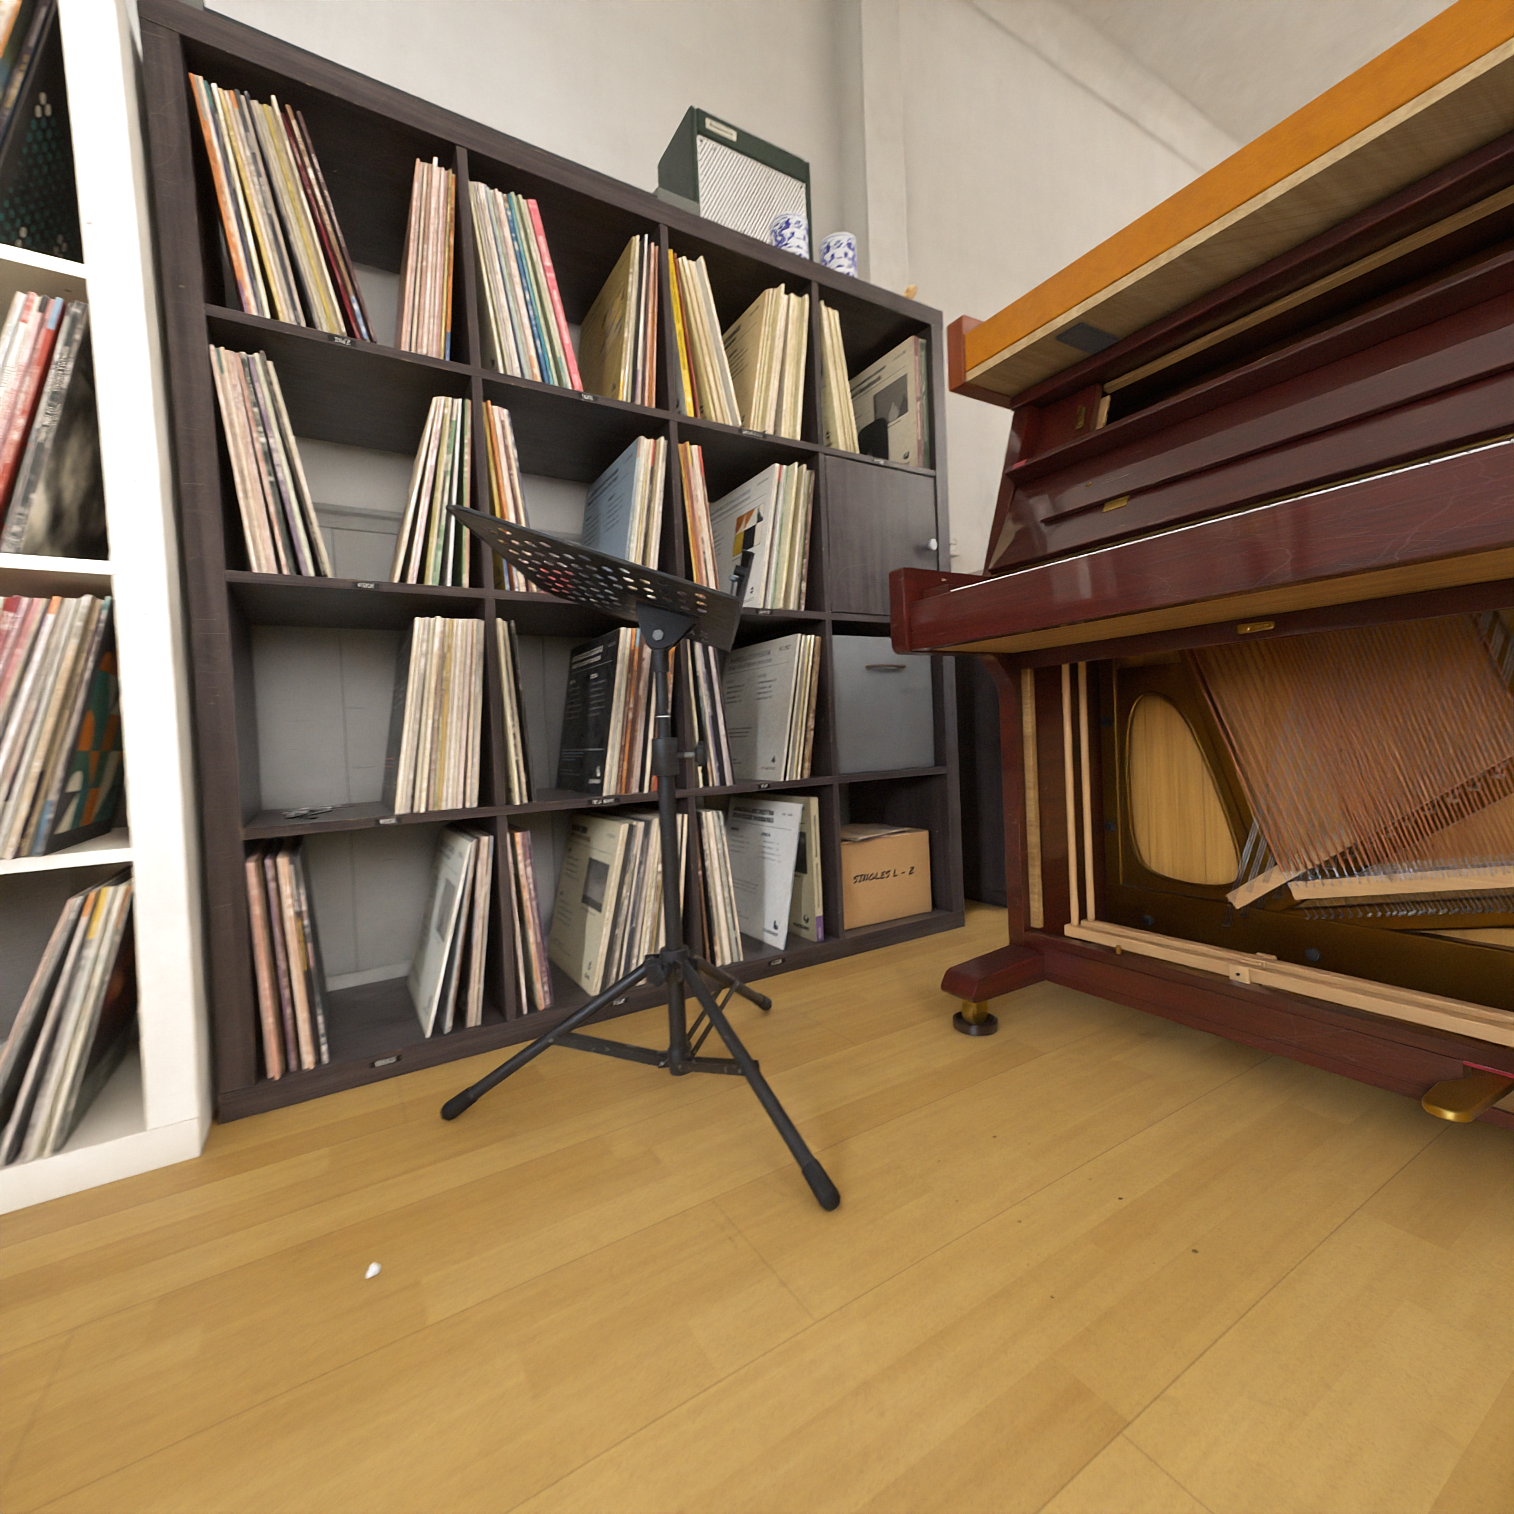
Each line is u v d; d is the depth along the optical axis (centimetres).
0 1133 90.3
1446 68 71.7
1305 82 287.5
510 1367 58.0
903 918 170.8
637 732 129.5
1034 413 127.0
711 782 140.7
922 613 108.4
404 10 149.6
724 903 143.0
